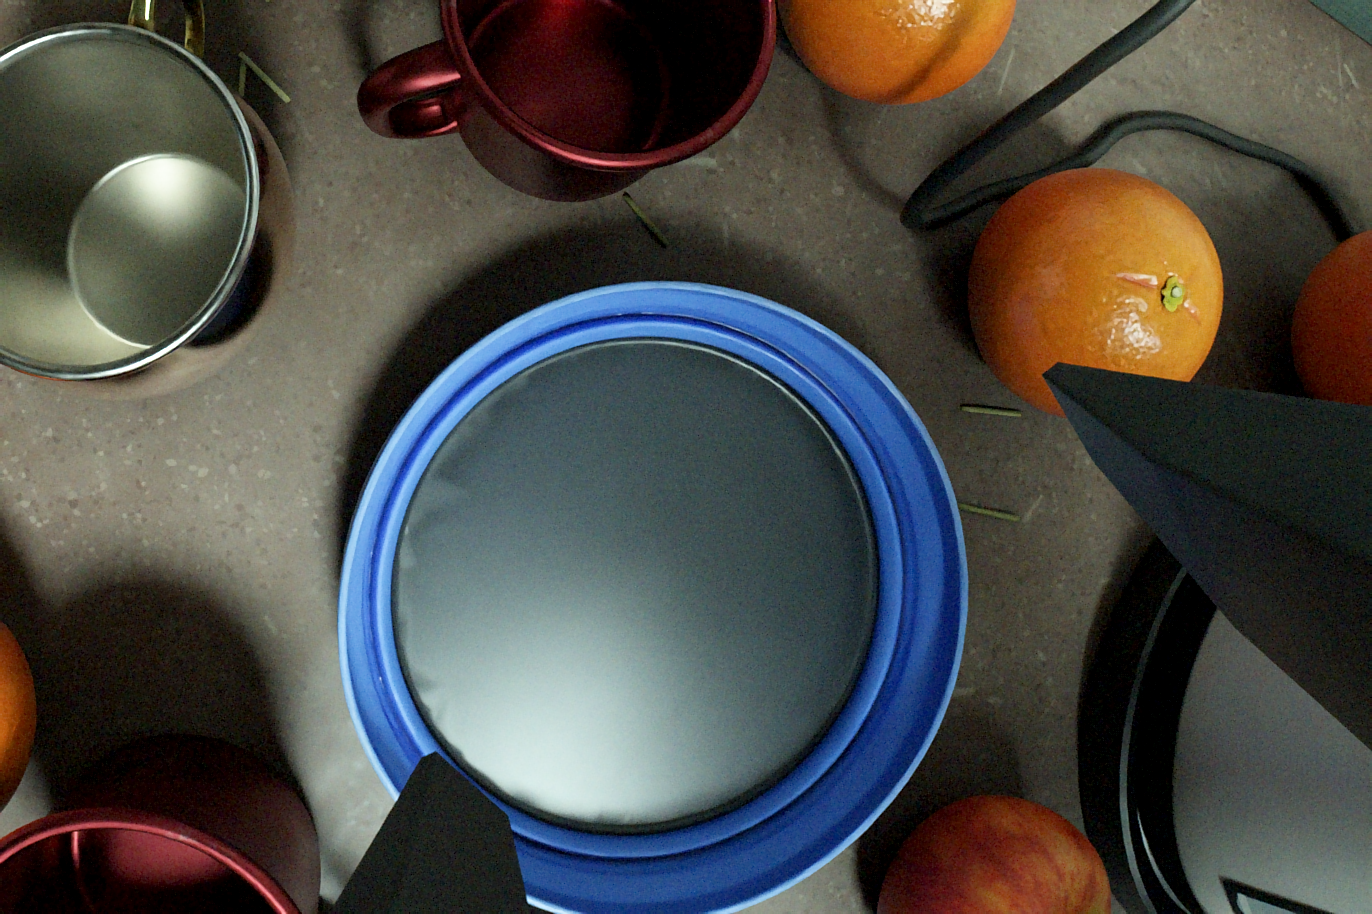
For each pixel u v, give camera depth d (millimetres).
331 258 303
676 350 290
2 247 274
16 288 273
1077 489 272
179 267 300
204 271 299
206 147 308
